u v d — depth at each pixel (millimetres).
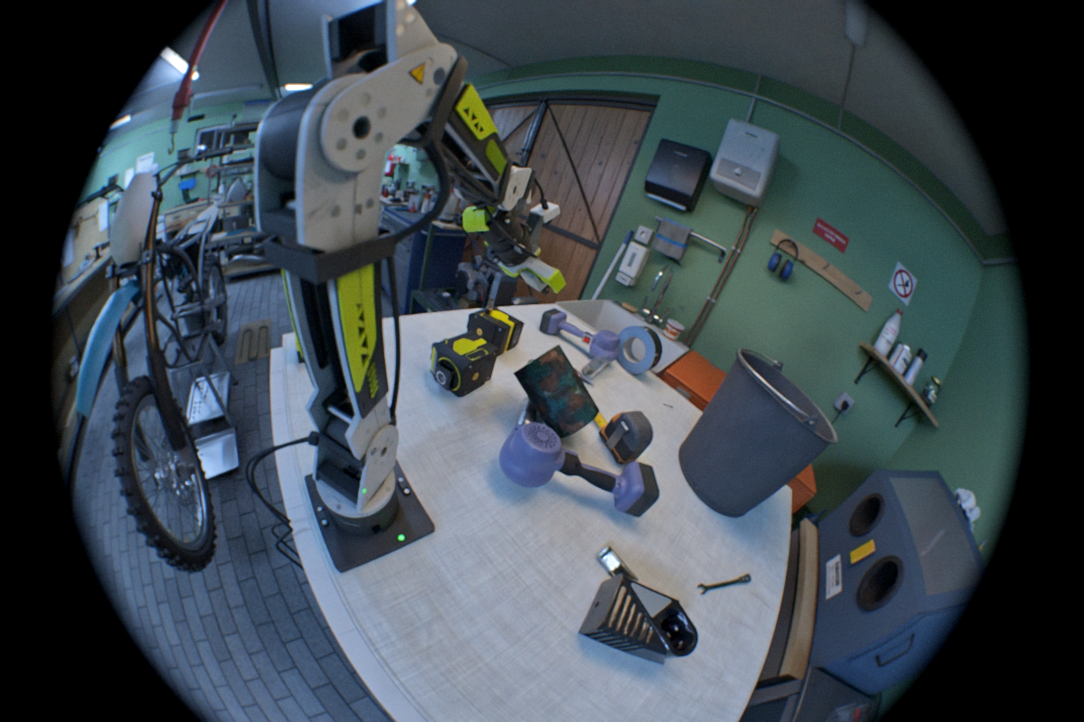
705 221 1194
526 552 325
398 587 232
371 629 176
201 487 495
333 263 109
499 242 375
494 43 1220
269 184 82
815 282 877
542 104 1672
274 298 1917
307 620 495
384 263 2268
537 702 155
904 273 477
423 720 105
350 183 98
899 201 373
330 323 183
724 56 644
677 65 901
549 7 696
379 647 162
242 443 887
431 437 433
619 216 1519
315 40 674
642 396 754
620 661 211
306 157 66
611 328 1607
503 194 269
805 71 363
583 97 1453
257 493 180
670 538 394
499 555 311
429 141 121
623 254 1571
